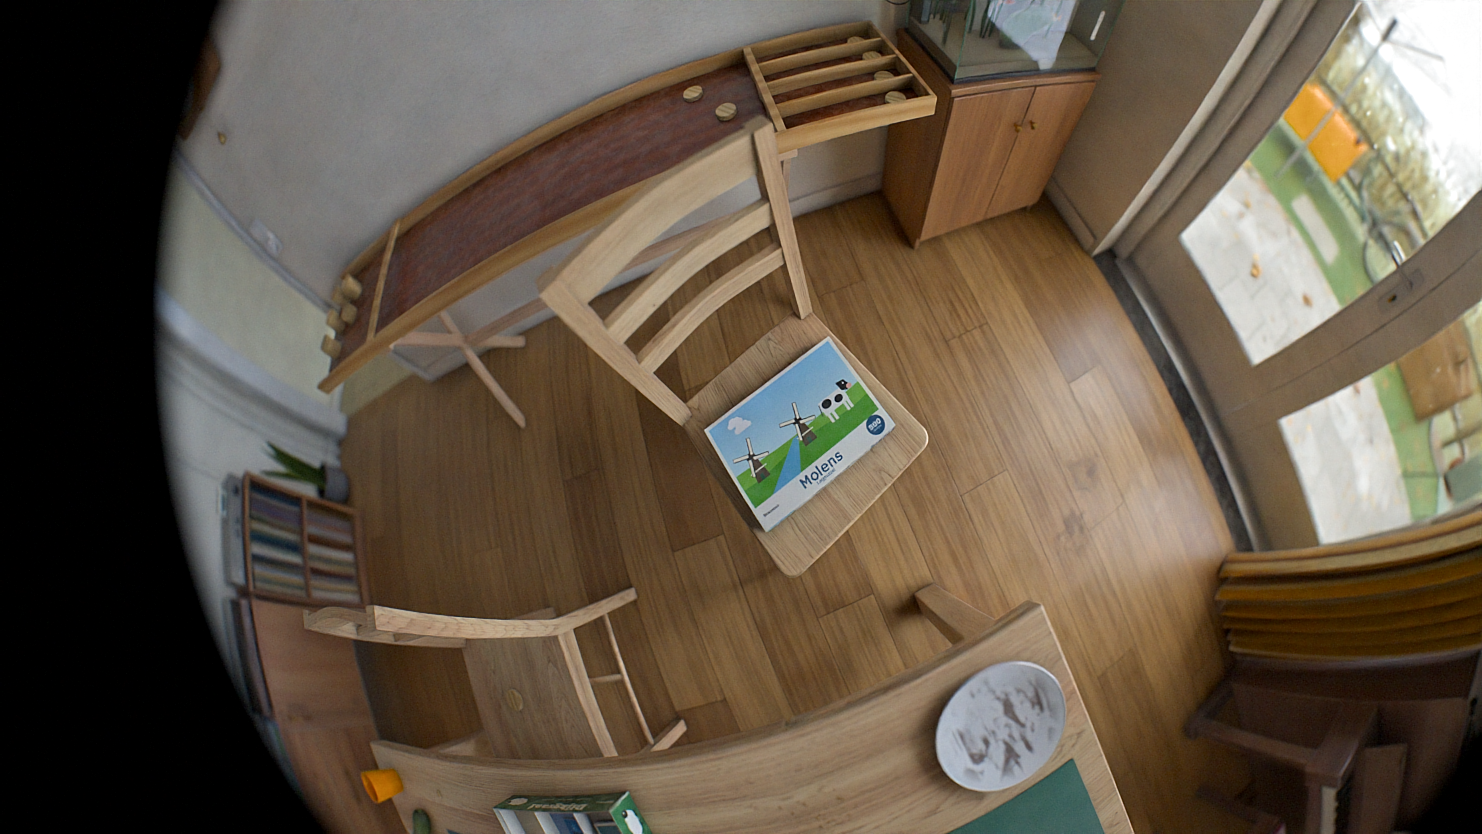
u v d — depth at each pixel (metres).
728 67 0.973
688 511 1.186
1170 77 1.006
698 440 0.849
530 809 0.228
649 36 0.827
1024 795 0.362
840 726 0.416
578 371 1.340
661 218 0.549
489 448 1.170
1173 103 1.038
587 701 0.595
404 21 0.382
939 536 1.209
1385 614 0.357
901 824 0.347
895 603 1.117
